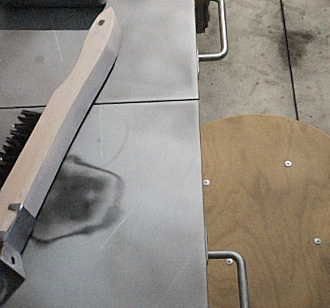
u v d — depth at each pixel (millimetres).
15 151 497
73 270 463
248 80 1630
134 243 470
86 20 591
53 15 597
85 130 526
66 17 594
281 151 817
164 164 503
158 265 459
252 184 796
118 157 510
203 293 446
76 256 468
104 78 541
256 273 735
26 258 471
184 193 488
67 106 501
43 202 494
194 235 469
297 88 1604
